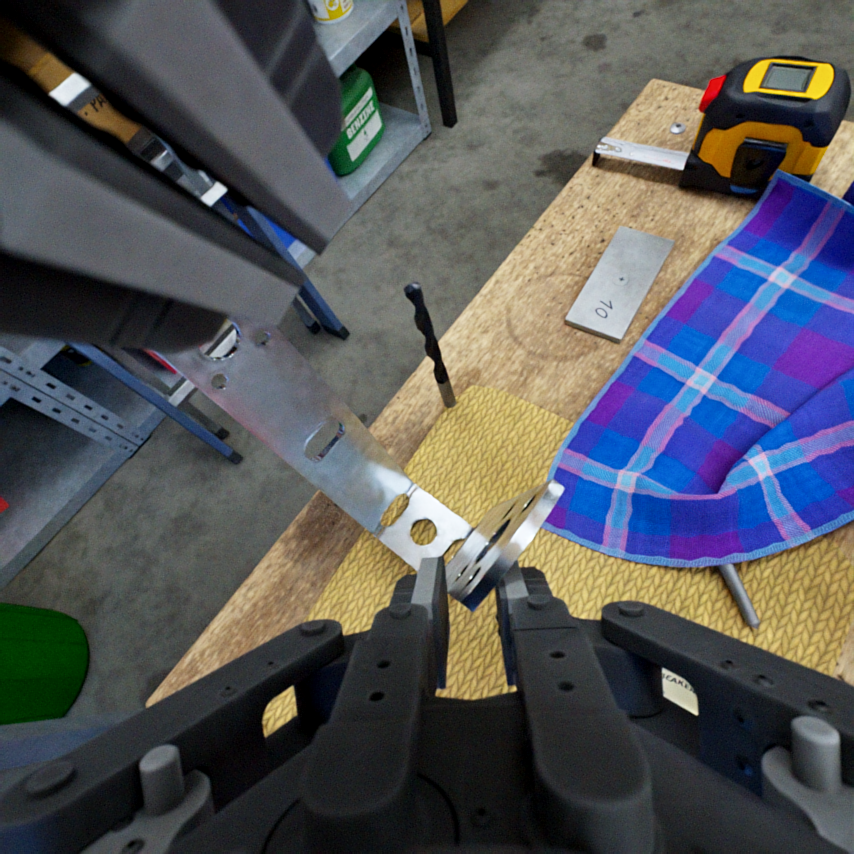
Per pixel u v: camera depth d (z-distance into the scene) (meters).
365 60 1.879
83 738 0.774
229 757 0.088
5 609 1.059
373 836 0.054
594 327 0.349
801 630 0.262
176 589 1.209
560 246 0.388
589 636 0.109
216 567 1.213
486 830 0.060
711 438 0.307
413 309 1.402
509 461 0.325
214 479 1.307
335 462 0.269
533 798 0.062
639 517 0.291
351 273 1.493
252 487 1.278
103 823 0.072
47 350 1.086
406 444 0.347
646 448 0.306
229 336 1.149
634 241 0.371
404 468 0.341
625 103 1.559
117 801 0.074
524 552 0.301
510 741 0.074
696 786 0.063
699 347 0.328
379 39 1.552
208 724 0.085
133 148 1.090
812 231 0.340
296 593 0.321
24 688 1.020
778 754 0.076
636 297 0.352
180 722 0.083
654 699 0.104
